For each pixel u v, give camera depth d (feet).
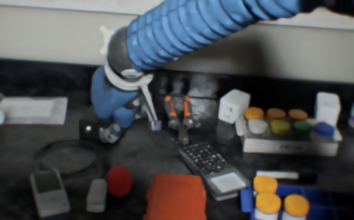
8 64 4.318
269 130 3.824
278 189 3.213
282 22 4.040
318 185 3.412
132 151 3.628
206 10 2.005
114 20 4.151
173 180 3.096
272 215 2.919
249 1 1.818
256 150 3.710
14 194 3.140
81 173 3.367
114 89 2.975
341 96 4.346
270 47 4.216
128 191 3.138
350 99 4.357
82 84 4.386
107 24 4.171
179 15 2.113
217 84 4.335
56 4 4.038
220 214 3.096
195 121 4.050
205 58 4.288
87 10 4.053
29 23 4.193
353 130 4.079
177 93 4.394
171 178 3.115
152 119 2.701
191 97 4.402
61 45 4.280
